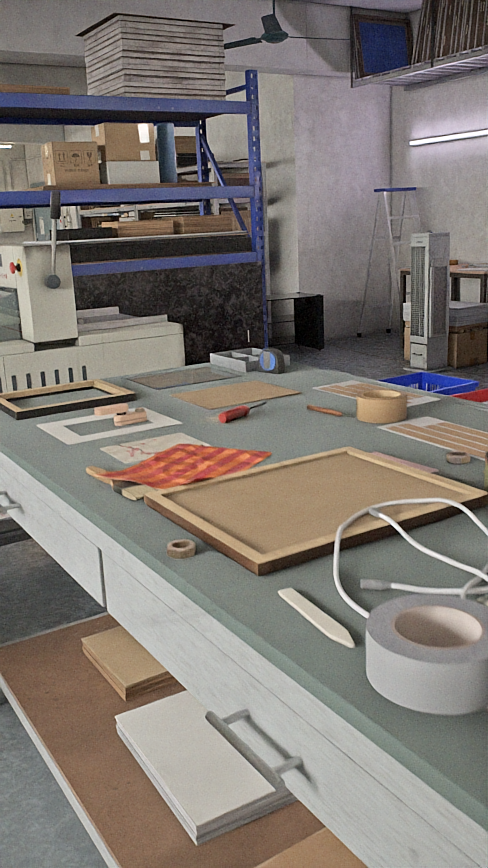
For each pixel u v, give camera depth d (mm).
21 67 9449
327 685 733
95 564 1267
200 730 1732
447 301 6442
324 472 1289
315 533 1044
